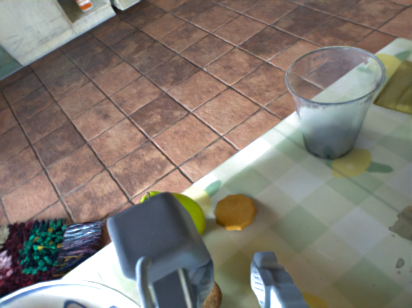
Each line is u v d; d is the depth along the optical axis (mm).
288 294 194
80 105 1917
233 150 1439
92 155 1639
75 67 2193
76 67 2184
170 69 1910
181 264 104
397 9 1731
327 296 330
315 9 1914
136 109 1769
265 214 399
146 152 1561
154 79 1891
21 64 2349
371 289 324
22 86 2208
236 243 387
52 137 1803
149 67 1974
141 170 1500
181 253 97
